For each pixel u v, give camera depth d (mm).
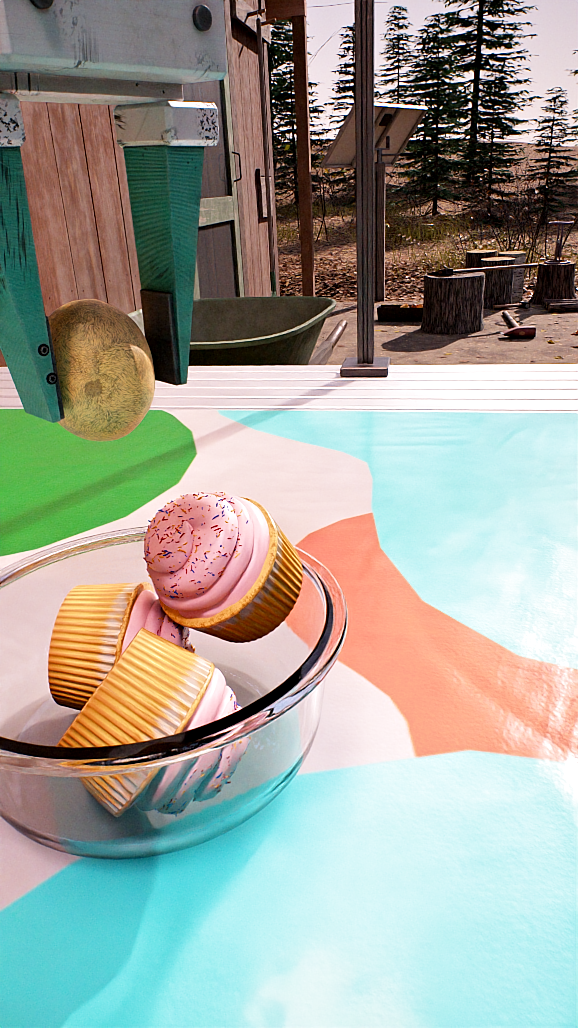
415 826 271
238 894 249
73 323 225
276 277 4312
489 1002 212
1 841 274
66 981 224
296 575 312
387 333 4927
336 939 232
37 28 167
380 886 249
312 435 699
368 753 307
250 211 3706
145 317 256
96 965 228
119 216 2177
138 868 260
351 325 5274
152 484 601
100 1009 216
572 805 277
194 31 197
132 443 703
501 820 272
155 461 653
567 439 654
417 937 231
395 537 491
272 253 3775
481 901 242
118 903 248
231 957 228
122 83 207
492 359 4093
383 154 5824
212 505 293
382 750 308
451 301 4724
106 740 239
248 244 3688
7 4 160
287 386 879
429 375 895
